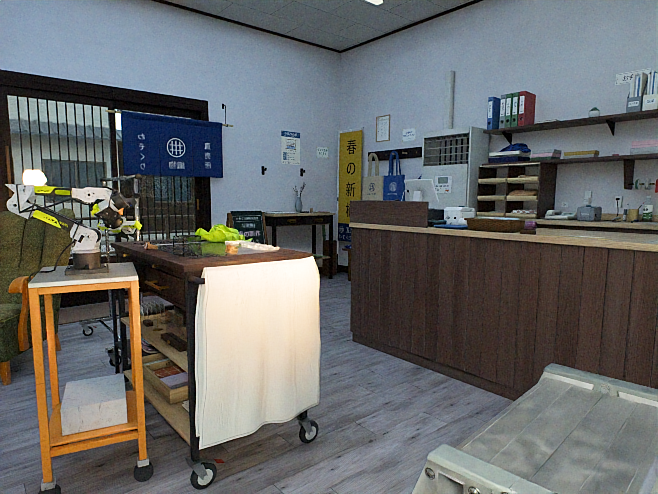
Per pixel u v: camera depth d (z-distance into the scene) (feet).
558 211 12.864
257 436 6.604
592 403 2.341
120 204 5.461
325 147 20.259
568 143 13.051
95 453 6.142
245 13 16.189
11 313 8.431
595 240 6.491
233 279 4.987
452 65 15.853
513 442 1.964
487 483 1.603
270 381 5.448
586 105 12.607
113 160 14.721
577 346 6.843
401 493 5.351
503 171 14.667
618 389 2.416
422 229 8.915
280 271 5.404
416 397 7.928
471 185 14.473
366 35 18.310
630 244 6.153
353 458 6.062
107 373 8.914
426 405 7.624
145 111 15.331
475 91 15.234
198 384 5.131
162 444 6.375
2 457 6.035
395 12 16.020
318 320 5.826
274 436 6.607
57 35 13.336
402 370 9.164
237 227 16.665
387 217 9.650
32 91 13.136
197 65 16.135
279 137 18.653
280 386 5.462
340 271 21.096
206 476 5.374
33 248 10.088
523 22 13.803
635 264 6.170
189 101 16.027
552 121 12.508
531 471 1.756
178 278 5.199
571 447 1.926
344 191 20.287
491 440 1.979
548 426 2.103
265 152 18.293
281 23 17.101
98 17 13.978
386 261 9.814
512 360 7.686
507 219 7.753
